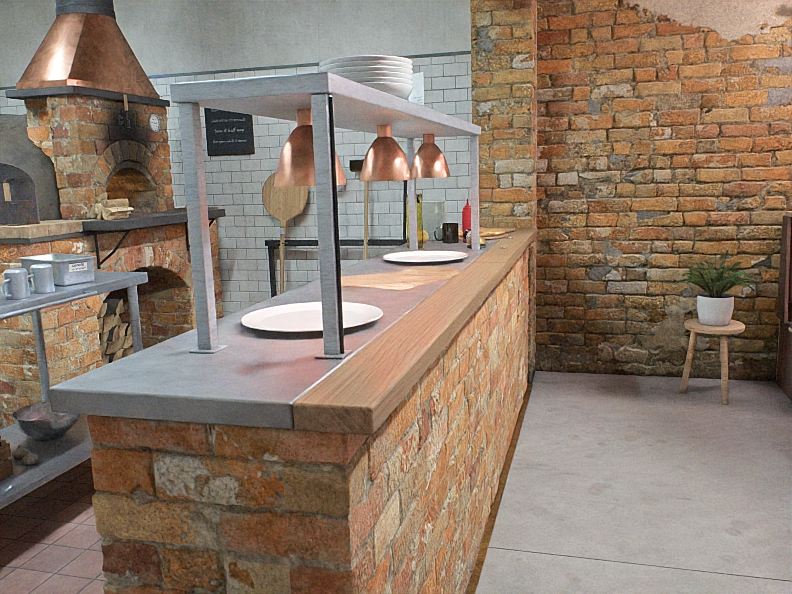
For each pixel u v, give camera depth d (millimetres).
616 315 4366
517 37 3954
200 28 4761
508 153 4081
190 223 1361
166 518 1203
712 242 4153
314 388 1140
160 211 4340
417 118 1892
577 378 4352
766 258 4086
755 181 4035
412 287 2105
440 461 1773
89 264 2782
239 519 1158
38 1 5056
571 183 4298
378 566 1280
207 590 1209
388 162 2061
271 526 1146
